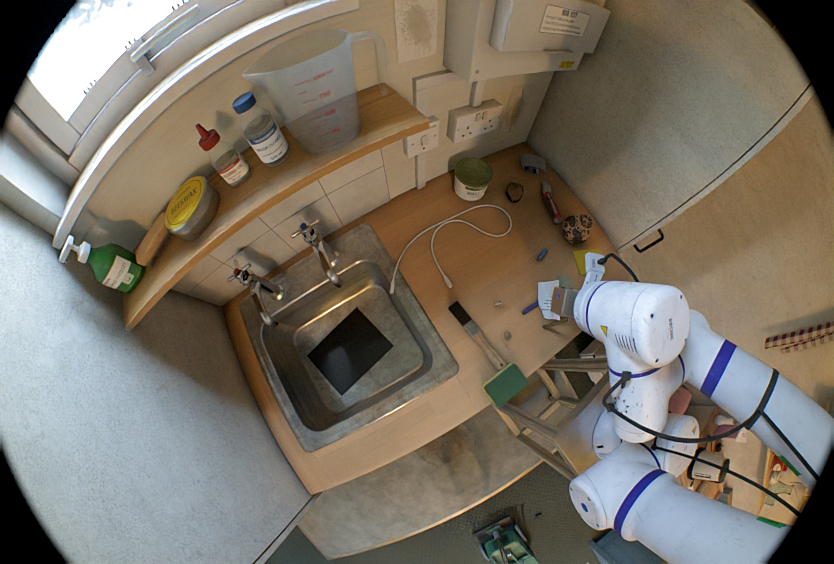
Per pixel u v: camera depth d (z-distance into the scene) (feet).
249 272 1.612
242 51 0.541
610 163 1.718
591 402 1.903
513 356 1.934
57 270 0.357
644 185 1.501
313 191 1.659
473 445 4.303
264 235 1.719
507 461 4.177
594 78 1.288
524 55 1.048
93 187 0.425
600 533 3.340
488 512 3.861
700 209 1.791
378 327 2.570
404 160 1.939
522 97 1.798
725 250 1.597
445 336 1.989
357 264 2.177
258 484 1.227
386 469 4.192
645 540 0.512
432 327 1.996
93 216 0.550
